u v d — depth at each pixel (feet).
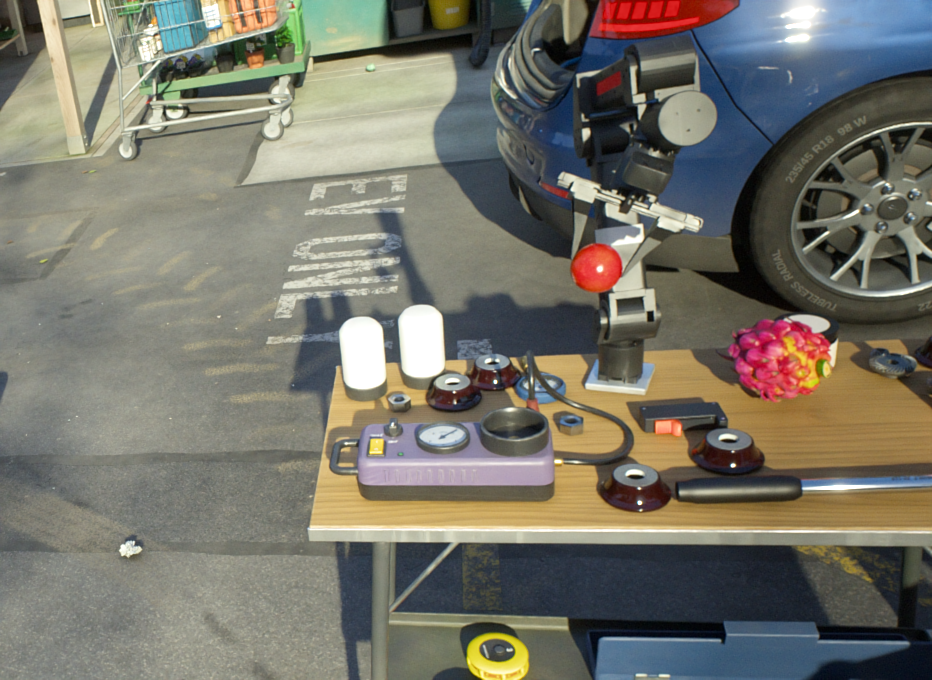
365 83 20.908
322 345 11.629
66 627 8.356
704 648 5.396
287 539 8.762
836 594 7.053
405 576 8.072
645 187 4.001
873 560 7.245
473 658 6.016
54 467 10.523
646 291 4.938
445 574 8.000
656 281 11.356
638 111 4.879
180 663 7.744
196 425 10.676
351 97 20.222
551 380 5.334
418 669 6.174
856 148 9.404
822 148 9.118
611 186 4.235
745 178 9.372
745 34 8.915
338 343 11.594
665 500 4.384
